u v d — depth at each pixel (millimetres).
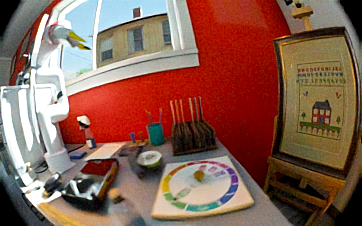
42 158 331
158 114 645
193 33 575
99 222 132
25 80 301
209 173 274
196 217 159
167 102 638
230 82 634
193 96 638
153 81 620
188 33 573
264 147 702
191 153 426
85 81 587
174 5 596
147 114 586
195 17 575
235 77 631
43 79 281
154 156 358
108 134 651
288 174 403
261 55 616
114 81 608
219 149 421
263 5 554
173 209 179
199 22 580
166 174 301
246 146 692
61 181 219
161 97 633
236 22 582
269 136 692
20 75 230
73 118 628
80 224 102
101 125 642
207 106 648
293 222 300
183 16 556
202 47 603
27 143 241
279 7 549
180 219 163
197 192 216
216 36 595
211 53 609
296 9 227
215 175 265
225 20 580
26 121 259
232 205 161
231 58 615
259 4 554
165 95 632
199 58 611
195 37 594
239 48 608
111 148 539
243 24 584
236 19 579
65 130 637
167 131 659
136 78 614
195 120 616
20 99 214
